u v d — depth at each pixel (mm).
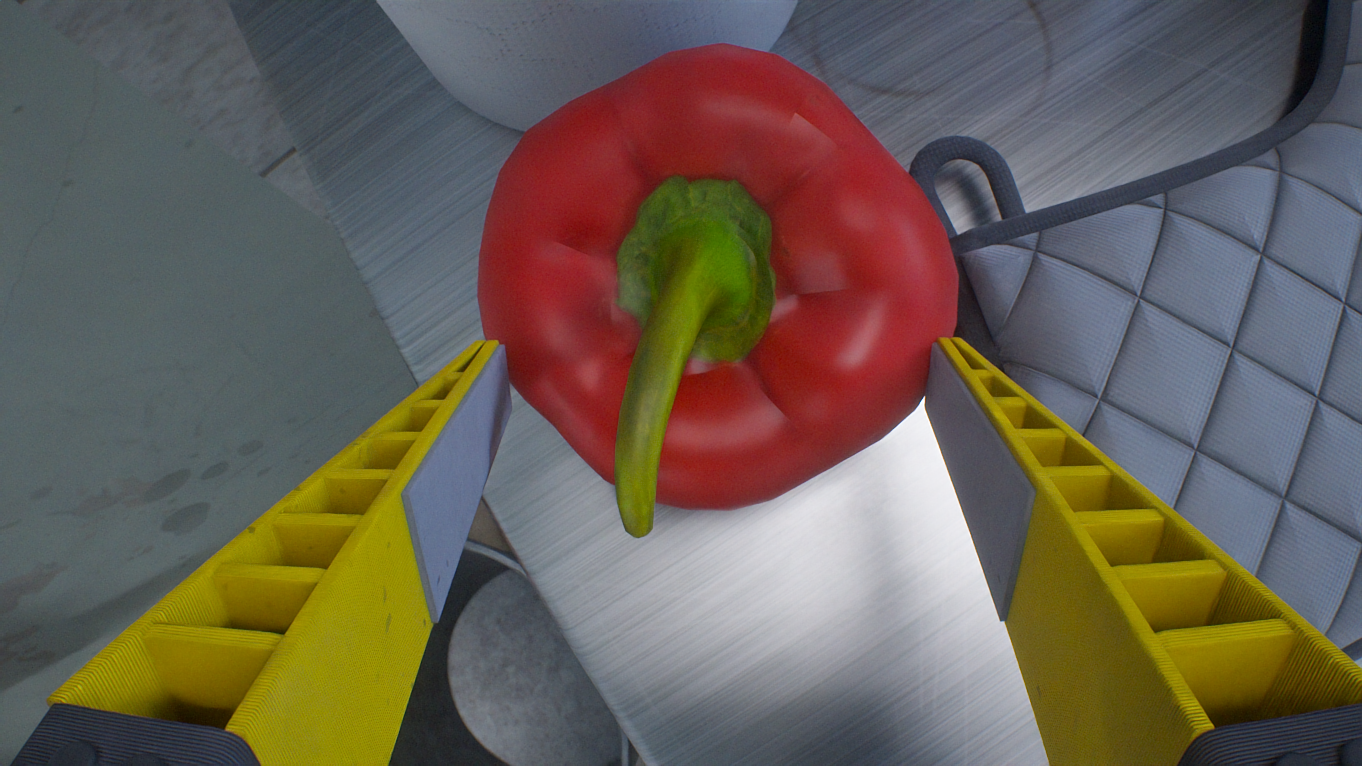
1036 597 89
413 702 944
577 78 180
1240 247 162
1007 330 170
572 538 195
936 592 185
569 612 192
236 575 75
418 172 213
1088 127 197
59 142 257
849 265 129
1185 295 161
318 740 68
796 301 135
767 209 134
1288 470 154
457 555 109
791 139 130
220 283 397
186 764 53
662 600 191
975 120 200
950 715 180
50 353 348
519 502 197
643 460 114
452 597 1000
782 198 132
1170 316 161
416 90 217
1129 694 65
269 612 77
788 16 208
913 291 131
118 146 280
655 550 192
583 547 194
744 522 191
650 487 115
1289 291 159
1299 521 152
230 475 594
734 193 135
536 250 139
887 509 189
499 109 201
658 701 187
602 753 1014
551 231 139
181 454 519
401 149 214
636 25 165
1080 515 84
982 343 175
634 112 134
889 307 130
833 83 205
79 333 352
